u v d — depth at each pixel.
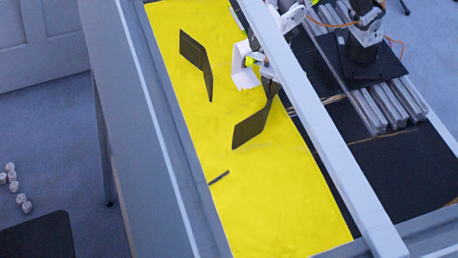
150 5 1.948
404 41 3.179
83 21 1.787
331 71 1.765
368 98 1.642
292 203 1.454
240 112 1.630
